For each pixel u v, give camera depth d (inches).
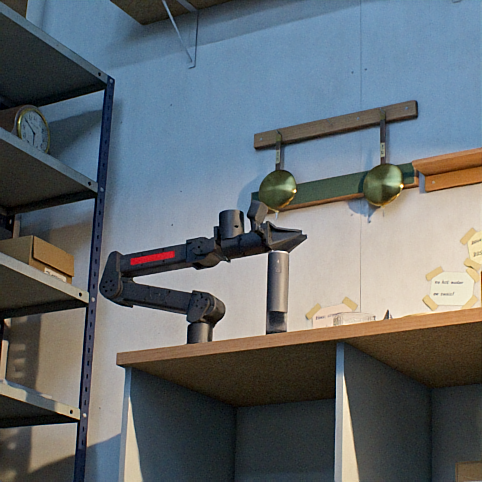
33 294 141.71
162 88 150.91
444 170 125.76
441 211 125.69
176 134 147.37
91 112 155.92
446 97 129.62
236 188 140.18
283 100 140.68
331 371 114.06
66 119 157.86
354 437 103.35
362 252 129.01
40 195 149.25
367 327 102.45
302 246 133.11
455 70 130.08
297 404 126.52
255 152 140.40
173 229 143.03
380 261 127.55
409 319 100.67
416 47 133.57
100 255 143.31
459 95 128.87
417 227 126.55
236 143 142.23
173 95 149.61
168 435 118.57
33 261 135.64
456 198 125.26
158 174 146.85
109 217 148.72
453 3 132.86
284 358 110.19
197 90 147.87
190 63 149.55
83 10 162.80
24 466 143.46
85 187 146.34
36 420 140.25
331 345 105.54
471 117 127.29
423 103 130.87
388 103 133.17
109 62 157.10
